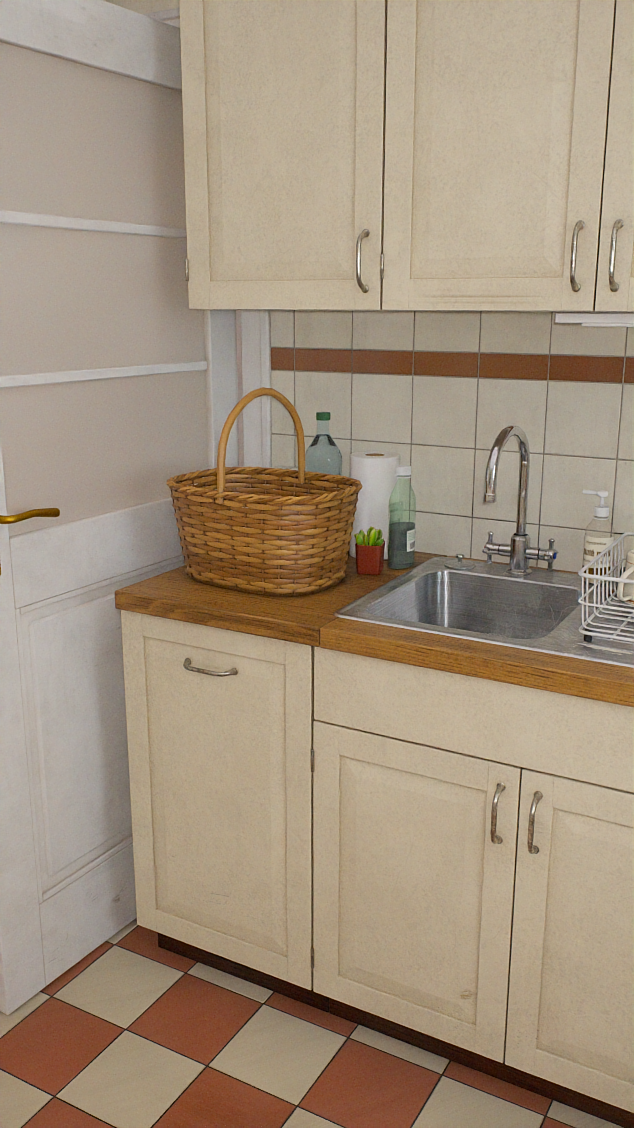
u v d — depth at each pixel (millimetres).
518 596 2054
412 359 2195
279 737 1888
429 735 1719
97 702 2163
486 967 1769
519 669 1581
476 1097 1853
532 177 1680
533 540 2150
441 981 1826
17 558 1906
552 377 2051
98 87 1944
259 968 2044
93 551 2082
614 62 1578
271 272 1970
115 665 2197
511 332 2072
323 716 1821
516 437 1970
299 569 1912
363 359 2252
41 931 2104
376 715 1764
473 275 1773
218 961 2198
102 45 1915
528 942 1714
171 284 2204
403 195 1797
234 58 1902
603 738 1564
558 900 1672
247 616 1824
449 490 2220
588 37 1588
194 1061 1940
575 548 2108
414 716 1725
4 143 1772
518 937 1722
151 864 2133
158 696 2016
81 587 2071
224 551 1955
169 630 1959
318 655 1796
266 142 1909
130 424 2152
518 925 1717
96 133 1955
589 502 2071
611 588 1853
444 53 1706
